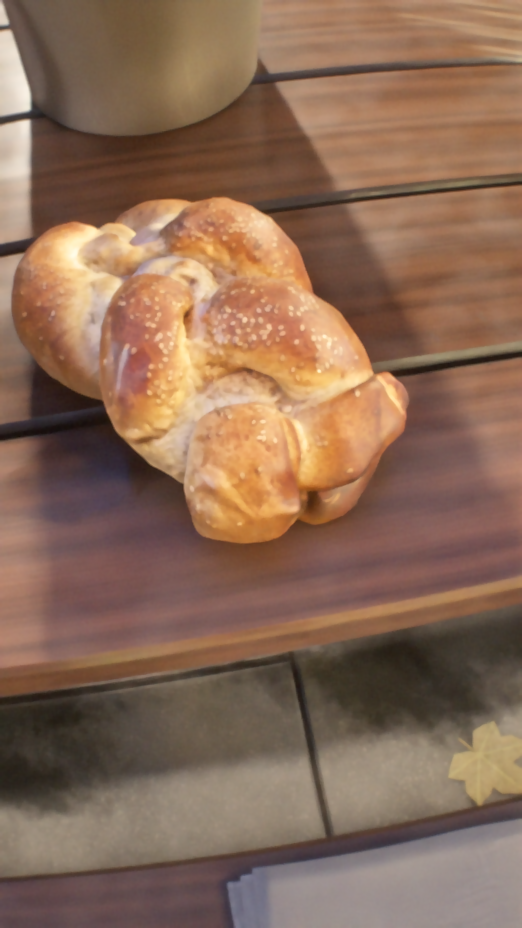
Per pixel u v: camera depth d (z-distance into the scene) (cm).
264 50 60.1
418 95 57.1
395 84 57.7
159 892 60.1
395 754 107.8
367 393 38.2
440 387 44.8
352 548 40.4
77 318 41.7
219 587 39.6
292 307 38.6
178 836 103.2
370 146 54.3
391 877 58.9
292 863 60.0
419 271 48.8
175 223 42.6
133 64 49.0
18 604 39.4
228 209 42.2
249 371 39.6
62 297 41.8
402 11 62.8
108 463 43.0
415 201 51.7
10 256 50.3
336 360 38.8
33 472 42.8
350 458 38.0
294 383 38.6
